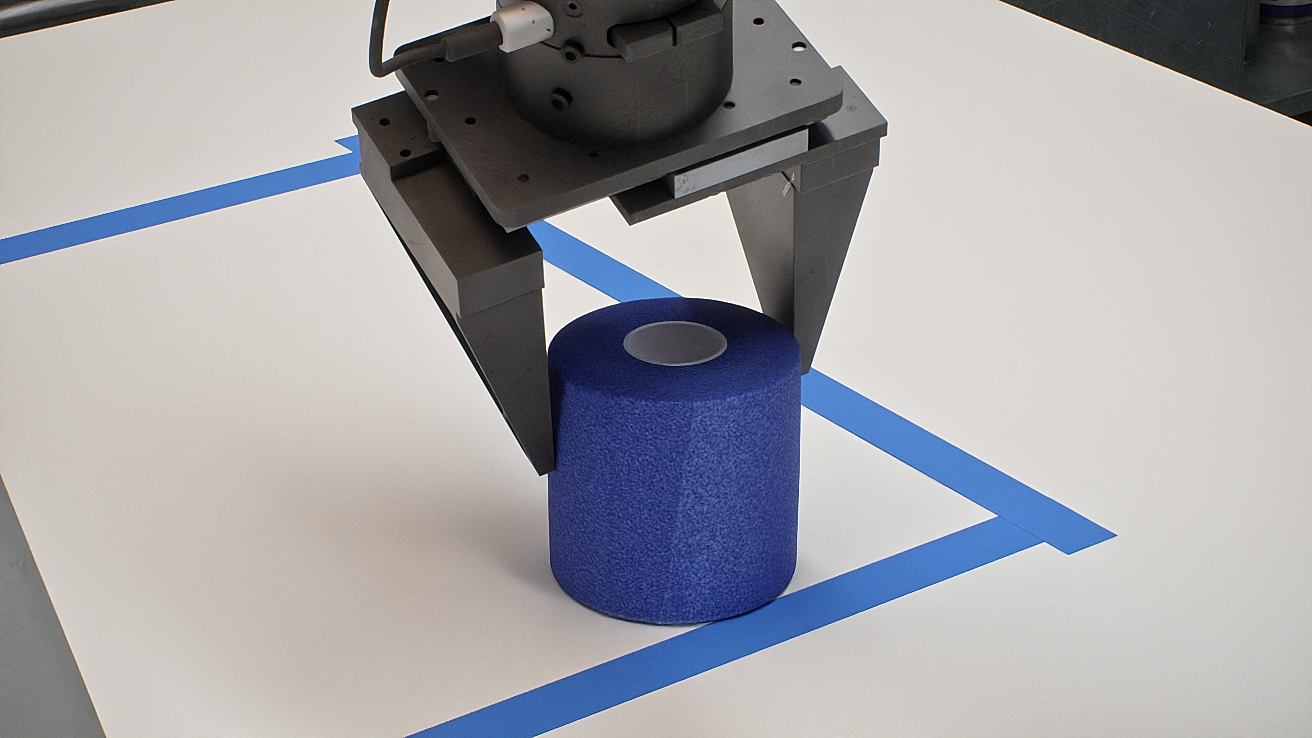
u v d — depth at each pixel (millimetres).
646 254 1153
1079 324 1101
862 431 1028
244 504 984
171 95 1294
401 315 1106
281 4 1391
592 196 846
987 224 1178
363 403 1046
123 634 914
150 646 908
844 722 873
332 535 966
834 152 879
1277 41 2372
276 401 1047
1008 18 1377
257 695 885
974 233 1171
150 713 876
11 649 491
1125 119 1272
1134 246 1161
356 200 1197
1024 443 1021
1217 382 1061
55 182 1212
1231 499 988
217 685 889
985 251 1156
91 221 1178
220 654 904
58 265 1144
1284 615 925
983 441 1023
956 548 960
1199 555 956
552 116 850
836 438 1024
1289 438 1025
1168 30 2110
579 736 866
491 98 866
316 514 978
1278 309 1112
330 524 972
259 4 1391
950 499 988
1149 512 980
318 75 1314
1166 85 1306
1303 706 881
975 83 1308
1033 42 1351
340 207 1191
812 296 924
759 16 887
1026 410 1042
